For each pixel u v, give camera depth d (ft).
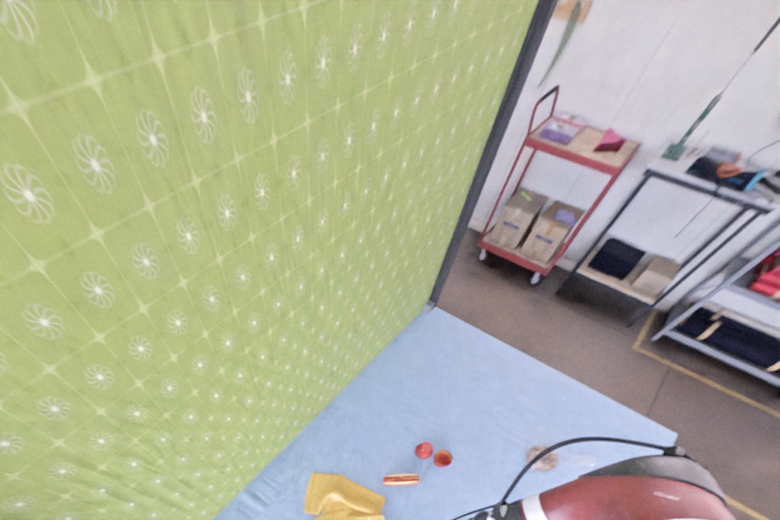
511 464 3.288
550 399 3.632
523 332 7.921
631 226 7.558
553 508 1.329
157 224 1.105
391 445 3.356
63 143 0.819
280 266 1.687
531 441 3.403
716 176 5.630
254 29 0.984
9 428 1.133
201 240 1.263
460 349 3.918
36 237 0.887
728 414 7.011
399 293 3.204
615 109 6.497
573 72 6.486
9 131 0.742
